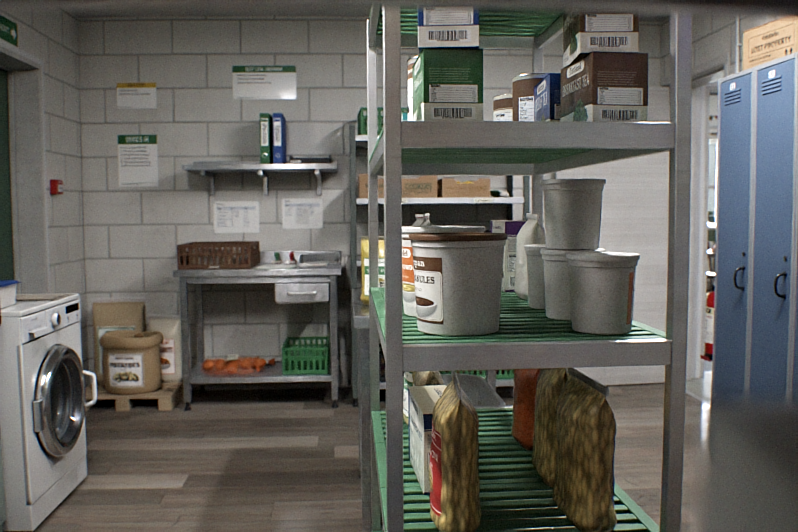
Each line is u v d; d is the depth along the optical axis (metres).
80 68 4.762
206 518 2.858
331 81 4.874
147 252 4.876
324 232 4.943
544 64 4.958
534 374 1.934
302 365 4.515
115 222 4.848
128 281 4.881
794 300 2.758
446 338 1.402
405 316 1.686
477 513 1.443
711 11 0.407
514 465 1.841
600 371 4.962
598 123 1.308
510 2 0.393
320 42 4.851
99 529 2.745
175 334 4.722
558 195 1.577
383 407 4.503
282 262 4.916
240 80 4.831
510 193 4.965
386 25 1.270
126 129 4.810
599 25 1.380
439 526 1.436
